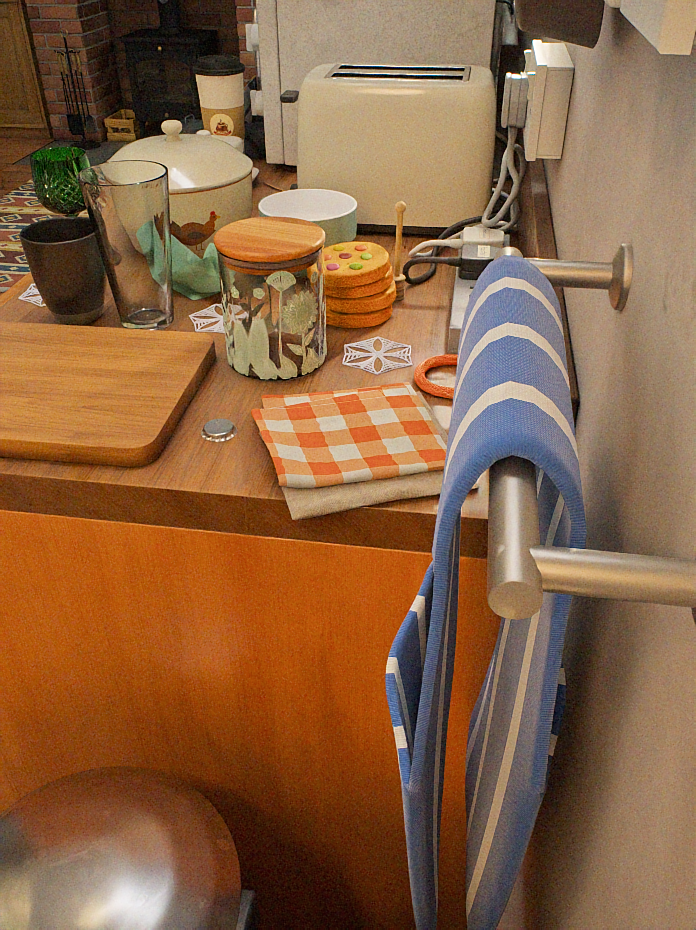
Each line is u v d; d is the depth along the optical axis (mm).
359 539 630
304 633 706
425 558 631
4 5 4701
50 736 870
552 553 233
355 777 823
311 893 984
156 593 706
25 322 877
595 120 572
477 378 311
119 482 638
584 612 447
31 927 635
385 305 857
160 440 665
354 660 716
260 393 750
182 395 712
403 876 925
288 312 726
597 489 440
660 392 322
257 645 725
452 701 728
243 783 863
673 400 302
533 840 567
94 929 633
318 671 733
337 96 996
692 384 279
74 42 4747
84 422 674
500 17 1298
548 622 316
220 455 668
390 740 777
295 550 648
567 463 271
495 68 1343
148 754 860
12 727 871
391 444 664
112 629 745
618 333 419
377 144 1018
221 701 783
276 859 948
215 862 698
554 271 413
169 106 4858
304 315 736
